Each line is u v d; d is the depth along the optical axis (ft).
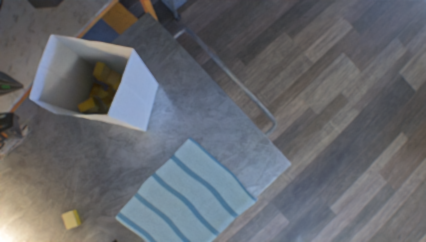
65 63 2.501
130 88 2.350
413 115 6.230
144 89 2.800
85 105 2.791
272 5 6.522
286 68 6.340
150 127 3.207
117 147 3.177
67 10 3.254
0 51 3.190
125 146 3.179
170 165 3.141
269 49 6.390
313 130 6.176
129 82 2.295
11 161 3.145
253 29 6.445
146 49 3.316
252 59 6.359
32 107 5.141
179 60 3.302
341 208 5.973
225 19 6.470
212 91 3.260
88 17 3.243
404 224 5.926
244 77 6.308
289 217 5.948
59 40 2.302
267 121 6.194
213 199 3.104
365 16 6.514
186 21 6.459
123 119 2.429
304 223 5.933
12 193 3.100
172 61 3.300
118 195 3.113
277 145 6.133
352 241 5.884
